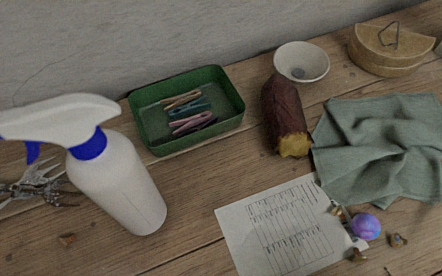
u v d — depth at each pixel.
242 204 0.439
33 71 0.455
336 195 0.442
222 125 0.472
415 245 0.406
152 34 0.485
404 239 0.402
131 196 0.306
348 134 0.472
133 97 0.502
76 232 0.424
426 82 0.552
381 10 0.670
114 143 0.275
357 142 0.472
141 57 0.514
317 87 0.551
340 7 0.609
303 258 0.400
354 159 0.449
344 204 0.435
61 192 0.446
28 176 0.458
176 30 0.497
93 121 0.227
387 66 0.536
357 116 0.514
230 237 0.416
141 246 0.412
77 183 0.266
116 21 0.443
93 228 0.426
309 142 0.452
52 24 0.410
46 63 0.453
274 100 0.469
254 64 0.584
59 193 0.445
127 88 0.558
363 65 0.561
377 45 0.530
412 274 0.387
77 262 0.403
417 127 0.466
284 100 0.465
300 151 0.459
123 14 0.438
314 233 0.416
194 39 0.527
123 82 0.543
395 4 0.672
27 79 0.462
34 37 0.414
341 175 0.448
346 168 0.449
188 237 0.417
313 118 0.516
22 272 0.398
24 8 0.380
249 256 0.402
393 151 0.464
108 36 0.457
